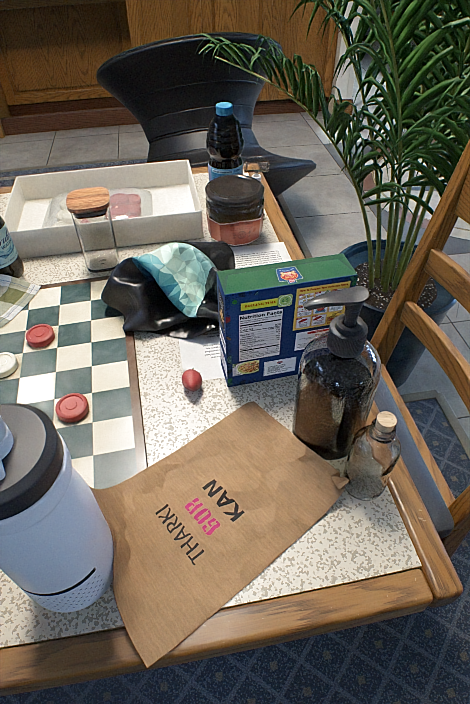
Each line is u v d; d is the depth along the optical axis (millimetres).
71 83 3032
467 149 685
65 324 588
